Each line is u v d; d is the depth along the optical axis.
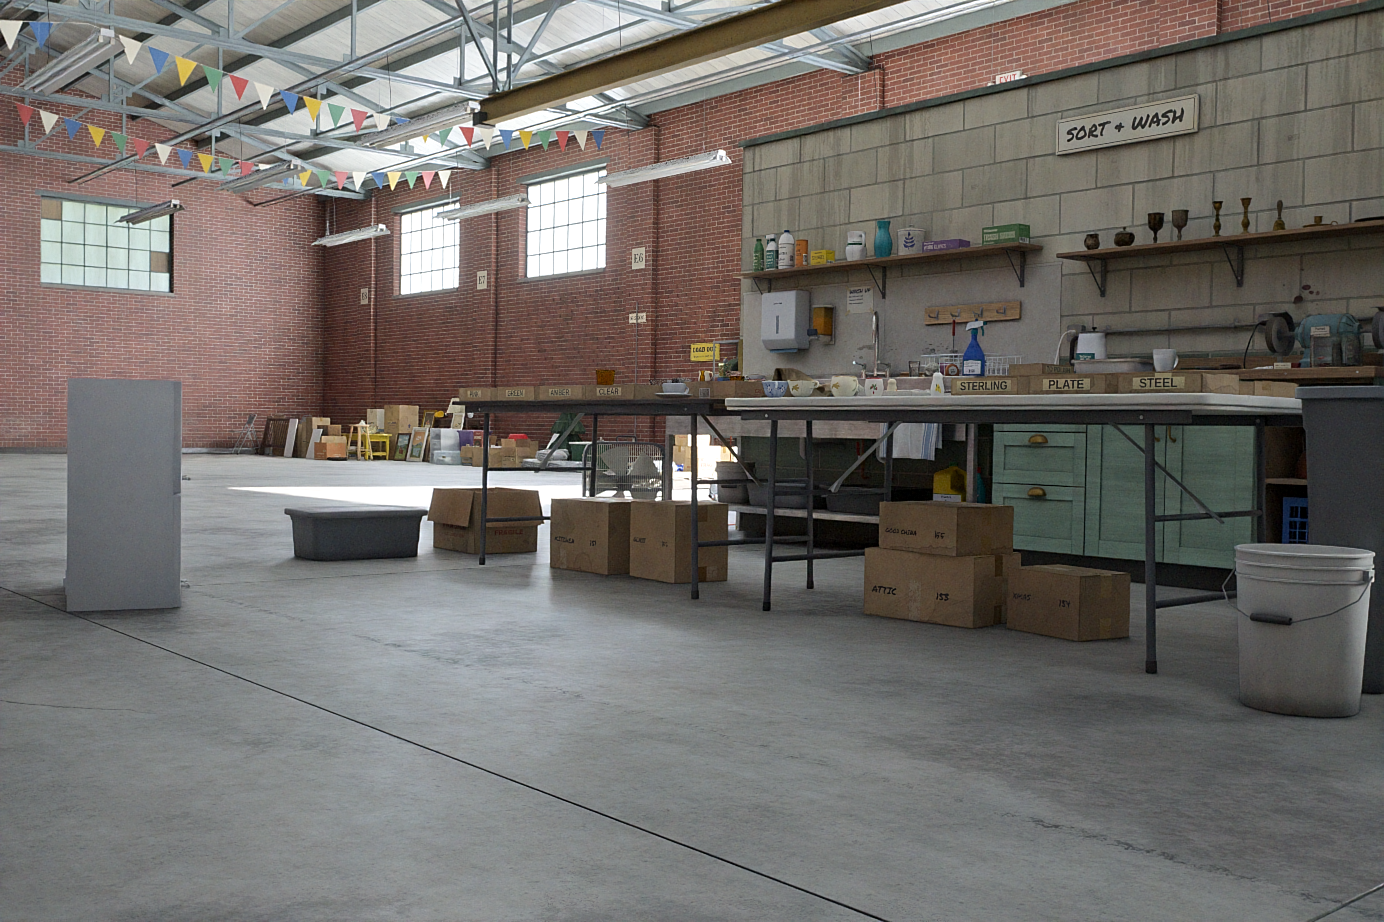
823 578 5.781
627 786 2.367
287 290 27.654
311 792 2.296
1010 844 2.068
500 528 6.690
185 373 26.354
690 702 3.106
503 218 22.955
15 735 2.674
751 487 7.690
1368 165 5.591
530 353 22.363
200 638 3.909
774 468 4.674
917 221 7.415
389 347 26.044
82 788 2.297
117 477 4.462
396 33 19.362
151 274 26.034
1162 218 6.166
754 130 18.235
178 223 26.179
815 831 2.119
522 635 4.064
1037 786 2.412
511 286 22.788
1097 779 2.468
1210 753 2.686
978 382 3.972
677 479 13.963
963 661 3.727
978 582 4.369
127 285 25.750
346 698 3.088
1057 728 2.893
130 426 4.473
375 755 2.560
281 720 2.848
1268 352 5.918
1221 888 1.881
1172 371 5.563
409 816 2.164
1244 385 3.773
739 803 2.271
